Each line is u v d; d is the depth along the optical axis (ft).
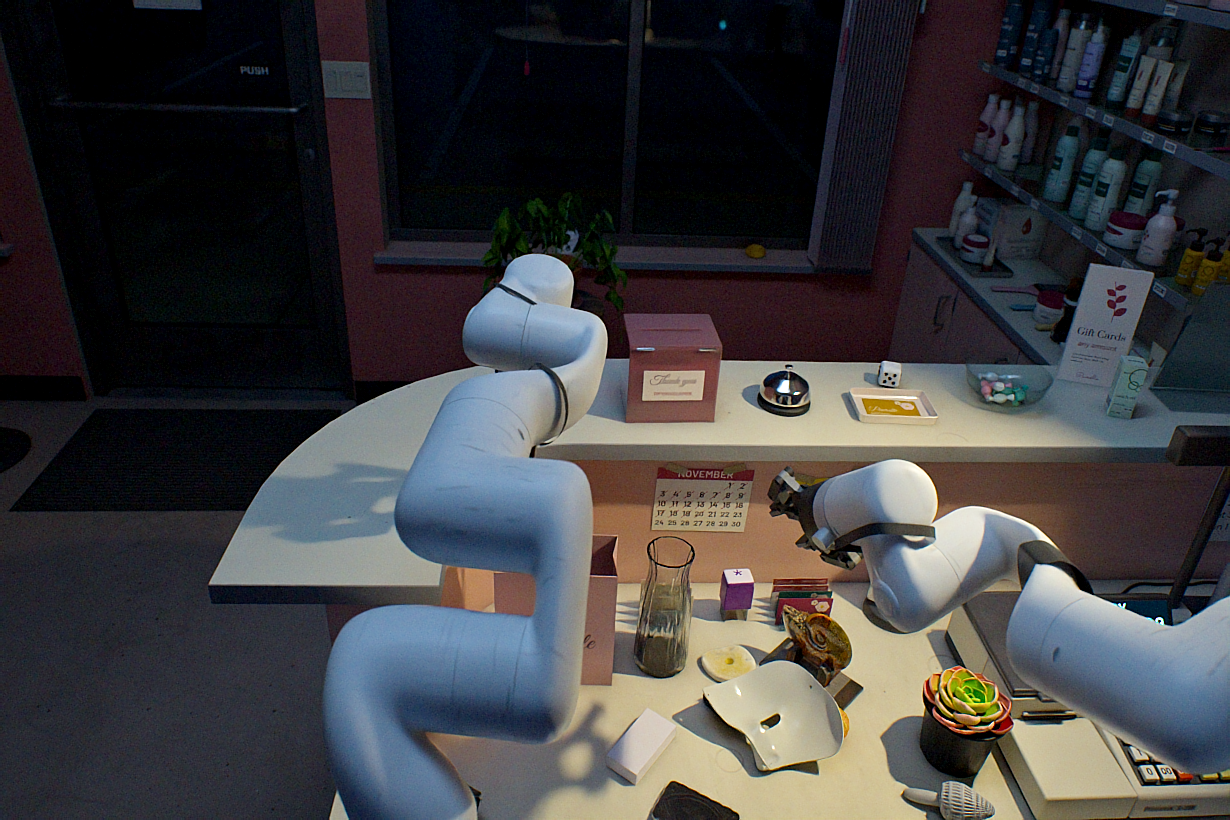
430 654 1.938
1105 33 7.588
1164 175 7.171
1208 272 5.875
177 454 9.750
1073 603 2.131
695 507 4.520
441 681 1.917
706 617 4.536
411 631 1.975
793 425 4.379
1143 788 3.560
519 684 1.904
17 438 9.766
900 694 4.139
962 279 8.519
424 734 2.037
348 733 1.851
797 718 3.899
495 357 2.800
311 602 3.272
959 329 8.639
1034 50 8.143
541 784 3.638
